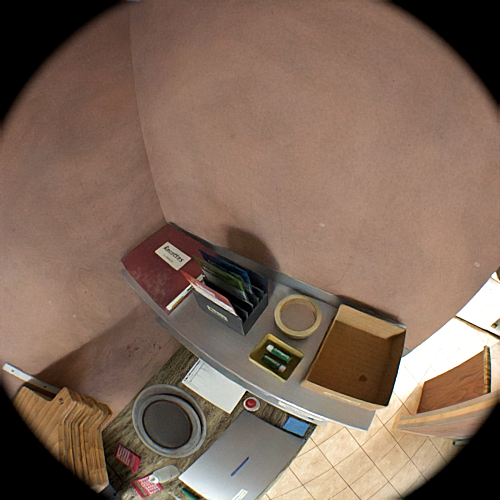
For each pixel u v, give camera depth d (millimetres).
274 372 315
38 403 151
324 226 312
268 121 247
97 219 406
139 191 500
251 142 287
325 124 207
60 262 326
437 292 228
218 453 507
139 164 460
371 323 330
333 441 984
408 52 74
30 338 232
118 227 479
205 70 222
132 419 583
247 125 269
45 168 216
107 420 301
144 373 737
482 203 114
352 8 64
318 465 823
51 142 202
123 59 227
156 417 613
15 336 183
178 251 515
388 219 234
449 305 218
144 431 538
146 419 589
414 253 231
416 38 53
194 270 472
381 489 435
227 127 289
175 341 899
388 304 316
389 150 177
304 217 325
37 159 187
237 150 312
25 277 226
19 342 193
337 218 288
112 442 441
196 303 437
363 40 95
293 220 342
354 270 326
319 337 362
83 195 343
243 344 363
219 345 362
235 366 329
